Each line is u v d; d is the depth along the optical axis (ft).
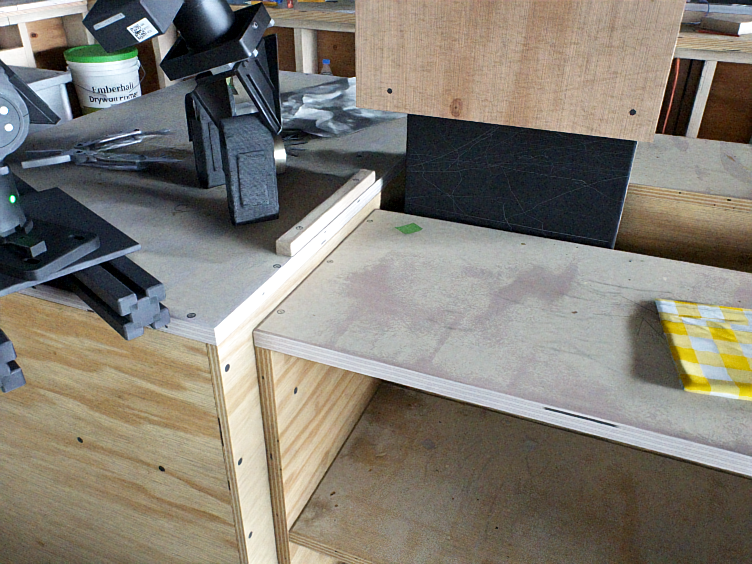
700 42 7.025
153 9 1.683
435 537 2.393
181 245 2.195
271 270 2.049
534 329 1.978
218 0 1.979
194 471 2.136
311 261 2.269
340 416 2.705
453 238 2.520
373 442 2.817
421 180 2.676
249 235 2.266
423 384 1.806
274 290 2.049
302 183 2.700
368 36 2.424
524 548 2.356
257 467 2.192
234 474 2.058
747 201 2.896
